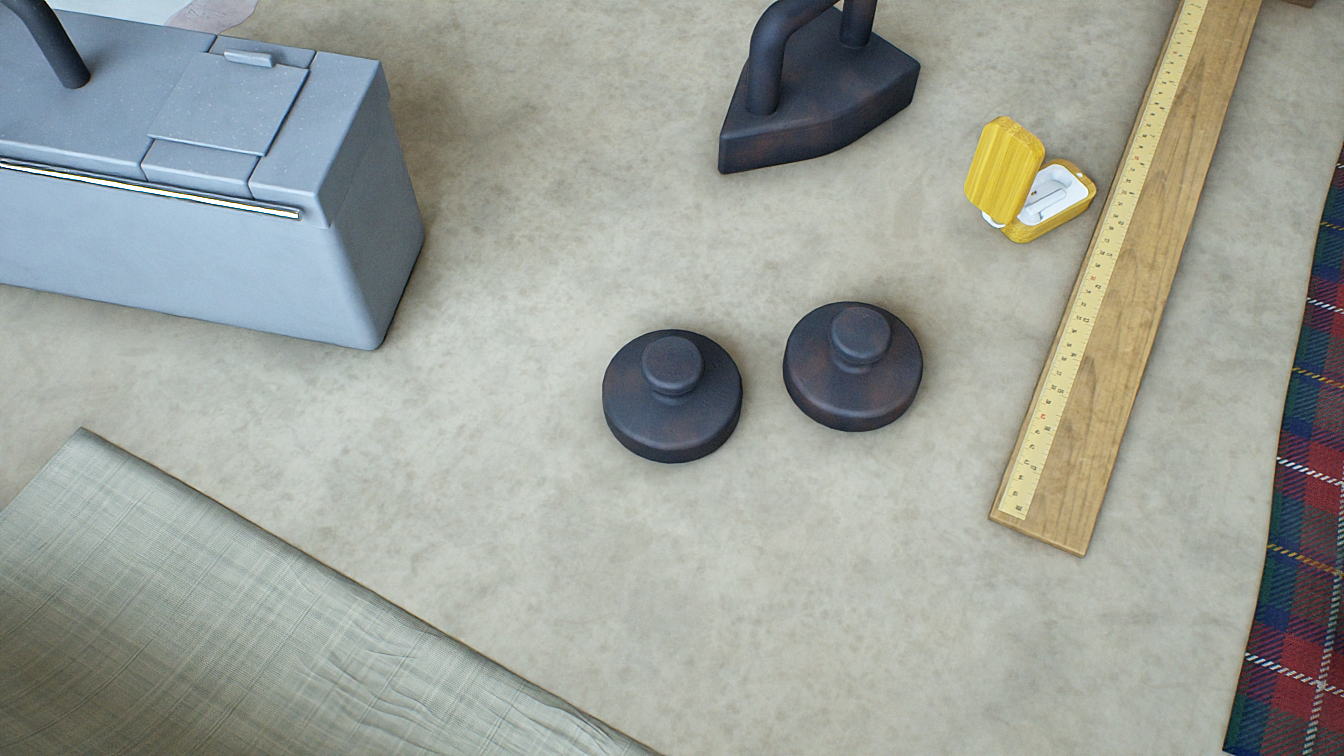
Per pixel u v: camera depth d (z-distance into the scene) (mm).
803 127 669
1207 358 625
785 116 668
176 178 515
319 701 520
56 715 499
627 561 559
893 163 697
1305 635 541
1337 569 559
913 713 521
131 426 596
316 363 618
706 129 711
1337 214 677
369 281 584
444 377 614
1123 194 671
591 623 543
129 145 519
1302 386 614
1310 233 671
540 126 711
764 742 514
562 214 674
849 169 695
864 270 654
